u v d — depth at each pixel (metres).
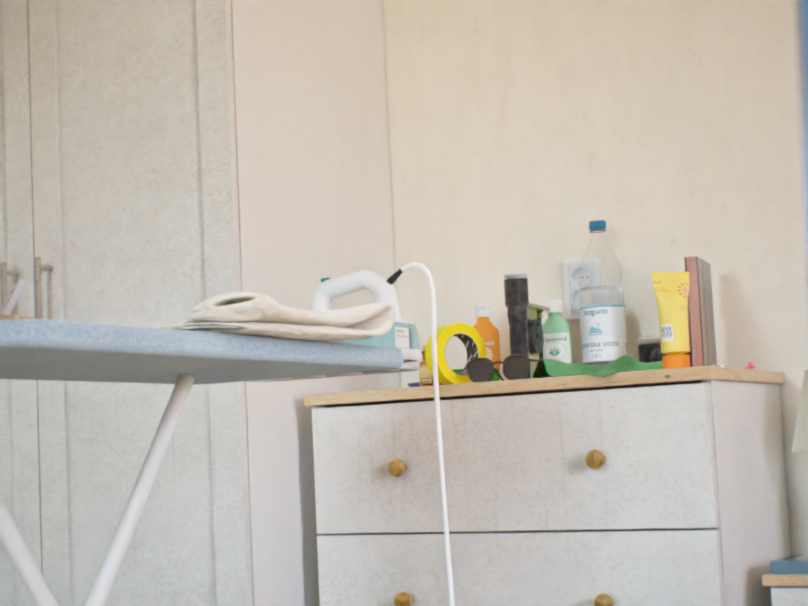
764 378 2.649
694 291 2.623
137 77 2.844
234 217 2.705
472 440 2.604
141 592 2.774
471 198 3.131
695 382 2.497
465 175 3.141
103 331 1.505
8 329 1.399
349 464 2.729
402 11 3.242
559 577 2.507
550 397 2.532
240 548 2.655
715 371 2.400
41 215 2.941
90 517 2.847
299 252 2.882
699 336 2.615
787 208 2.790
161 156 2.804
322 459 2.760
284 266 2.832
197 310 1.706
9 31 3.012
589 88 3.007
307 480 2.840
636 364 2.619
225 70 2.728
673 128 2.912
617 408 2.470
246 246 2.727
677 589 2.401
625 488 2.455
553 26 3.055
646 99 2.944
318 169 2.969
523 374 2.591
